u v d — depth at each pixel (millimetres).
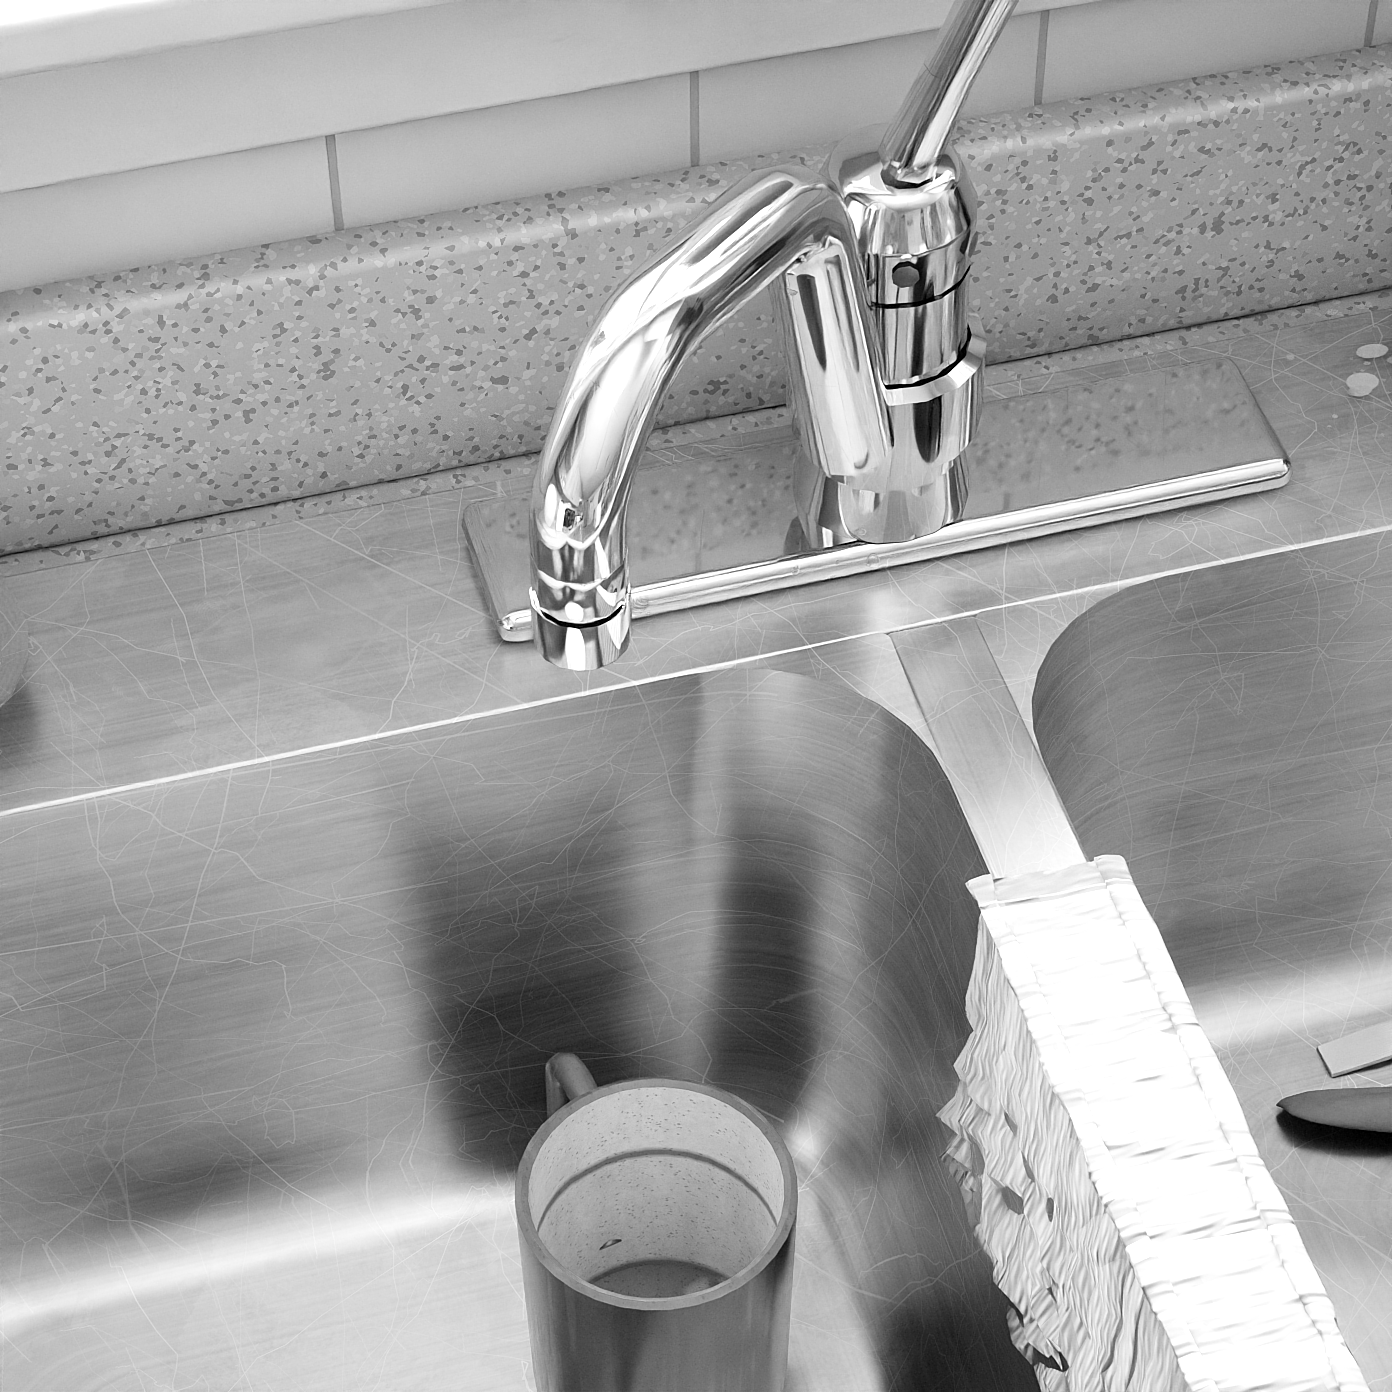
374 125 1015
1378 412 1120
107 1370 1106
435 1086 1135
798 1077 1153
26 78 971
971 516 1072
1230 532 1084
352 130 1015
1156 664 1096
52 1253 1124
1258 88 1093
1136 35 1078
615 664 1047
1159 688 1104
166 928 1057
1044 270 1116
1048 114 1085
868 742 1049
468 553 1079
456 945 1095
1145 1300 913
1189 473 1084
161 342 1040
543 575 843
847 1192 1141
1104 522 1082
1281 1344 886
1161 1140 929
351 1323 1118
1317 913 1193
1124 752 1118
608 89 1039
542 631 856
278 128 1006
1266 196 1119
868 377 988
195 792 1024
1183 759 1129
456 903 1083
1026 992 961
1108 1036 953
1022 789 1014
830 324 955
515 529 1069
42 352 1030
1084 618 1064
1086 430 1097
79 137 990
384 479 1103
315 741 1027
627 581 855
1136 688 1100
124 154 998
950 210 988
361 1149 1138
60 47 934
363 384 1073
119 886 1040
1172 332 1152
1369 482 1098
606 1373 1038
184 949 1065
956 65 934
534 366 1086
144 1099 1103
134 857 1034
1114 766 1119
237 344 1048
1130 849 1150
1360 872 1190
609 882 1095
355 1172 1141
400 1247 1137
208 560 1078
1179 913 1179
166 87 986
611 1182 1089
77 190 1013
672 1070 1155
